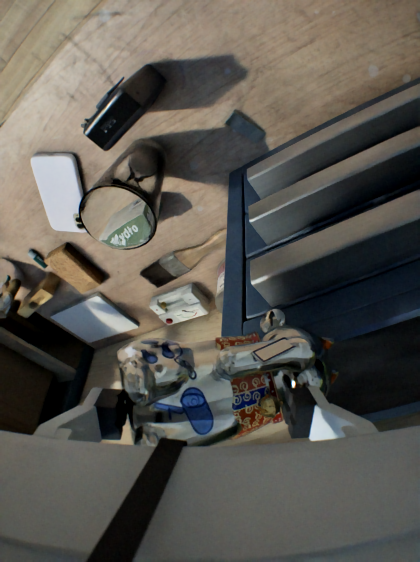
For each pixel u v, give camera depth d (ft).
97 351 2.898
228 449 0.280
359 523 0.183
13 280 2.008
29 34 3.053
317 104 1.144
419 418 1.056
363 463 0.244
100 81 1.132
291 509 0.205
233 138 1.303
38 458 0.248
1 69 3.377
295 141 1.241
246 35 0.970
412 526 0.171
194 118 1.246
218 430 0.432
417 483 0.210
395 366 0.805
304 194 0.814
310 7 0.863
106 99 0.905
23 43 3.136
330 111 1.158
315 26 0.913
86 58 1.056
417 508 0.185
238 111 1.207
